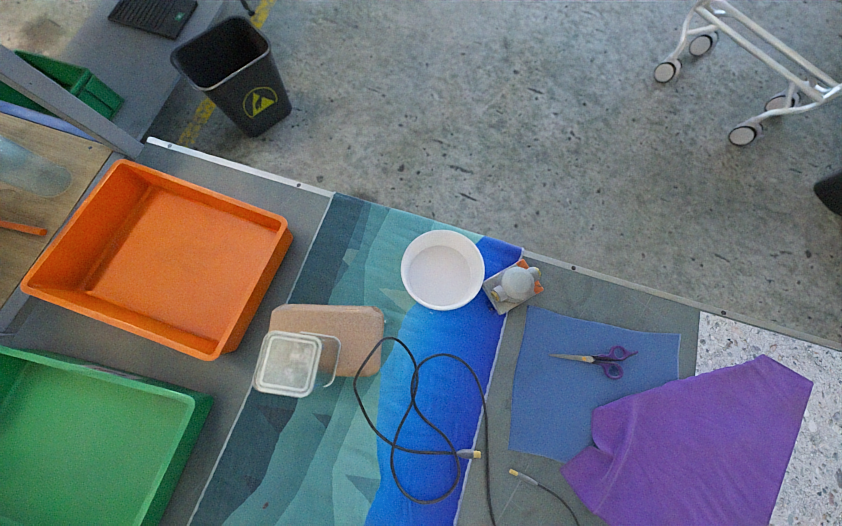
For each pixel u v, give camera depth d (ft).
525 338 1.972
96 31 5.161
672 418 1.867
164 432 1.777
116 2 5.322
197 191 1.927
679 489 1.779
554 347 1.964
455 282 2.024
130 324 1.709
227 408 1.830
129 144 2.352
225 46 4.685
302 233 2.117
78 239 1.887
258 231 2.096
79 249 1.908
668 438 1.835
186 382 1.861
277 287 2.019
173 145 2.259
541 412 1.865
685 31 5.398
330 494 1.729
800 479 1.812
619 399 1.868
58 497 1.693
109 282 1.984
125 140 2.319
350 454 1.781
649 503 1.759
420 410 1.850
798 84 4.888
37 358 1.650
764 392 1.920
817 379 1.953
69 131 2.416
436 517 1.714
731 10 5.232
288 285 2.025
